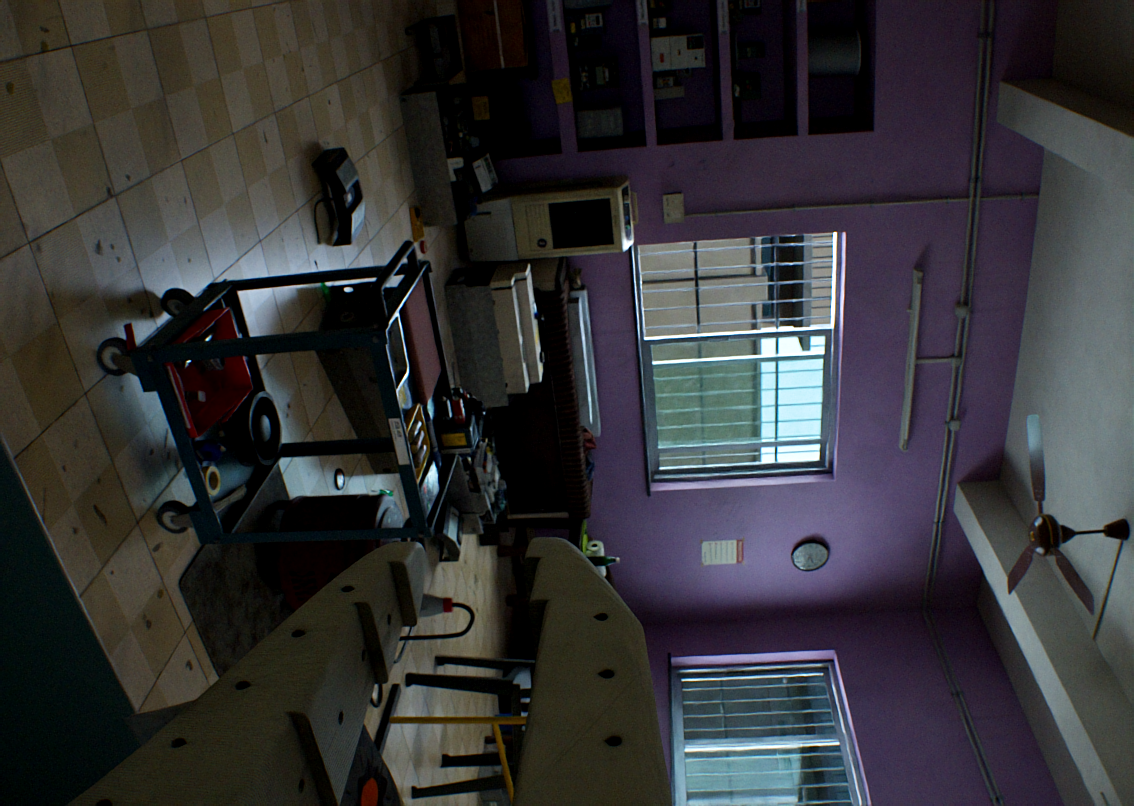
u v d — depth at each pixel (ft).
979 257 16.440
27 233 4.730
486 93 16.249
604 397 18.582
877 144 15.551
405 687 11.272
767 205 16.293
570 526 18.307
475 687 11.290
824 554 20.145
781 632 20.824
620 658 0.314
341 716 0.332
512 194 15.334
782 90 16.741
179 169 6.447
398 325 5.431
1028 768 16.453
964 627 20.143
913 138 15.436
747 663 20.477
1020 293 16.727
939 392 17.947
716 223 16.544
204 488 5.669
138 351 5.199
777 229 16.509
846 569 20.405
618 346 17.973
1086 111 12.038
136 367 5.243
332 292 9.568
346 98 10.237
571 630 0.330
